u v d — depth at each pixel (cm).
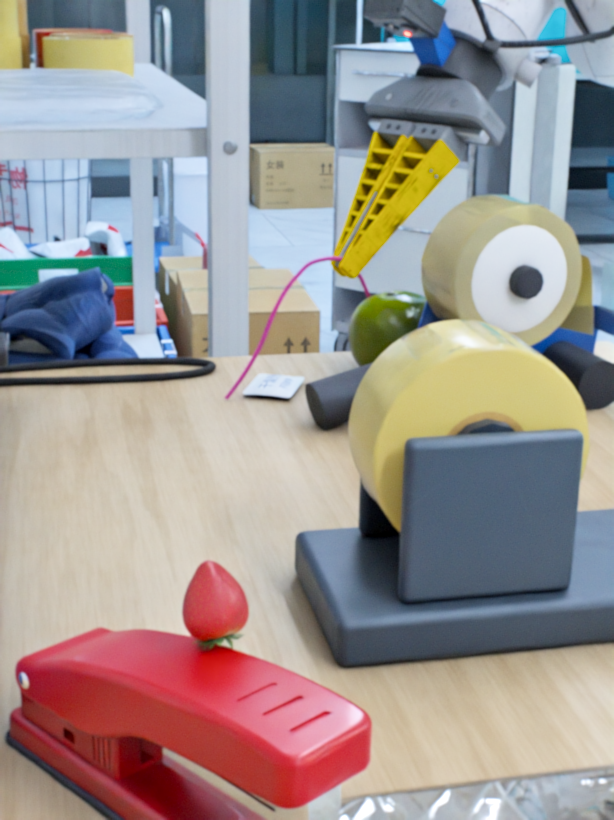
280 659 55.5
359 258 92.8
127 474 76.0
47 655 47.4
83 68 143.6
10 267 367.5
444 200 330.6
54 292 163.0
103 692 43.5
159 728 41.5
